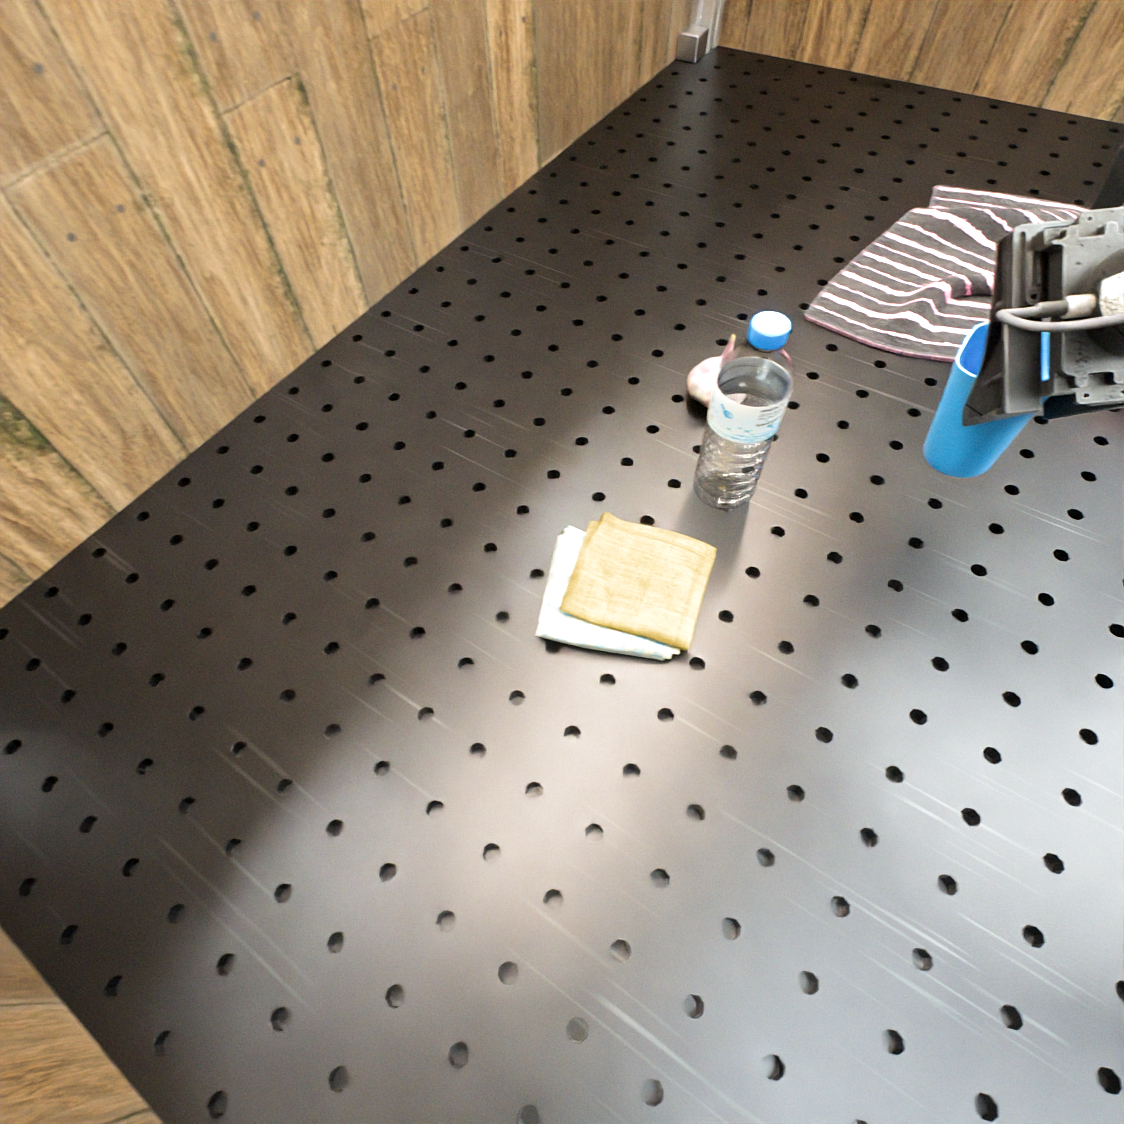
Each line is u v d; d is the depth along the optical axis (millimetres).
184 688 522
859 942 402
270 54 545
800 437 622
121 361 561
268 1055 390
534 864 437
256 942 422
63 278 497
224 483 636
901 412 631
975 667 491
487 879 434
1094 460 586
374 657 526
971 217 746
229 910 433
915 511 569
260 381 690
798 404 646
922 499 575
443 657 522
